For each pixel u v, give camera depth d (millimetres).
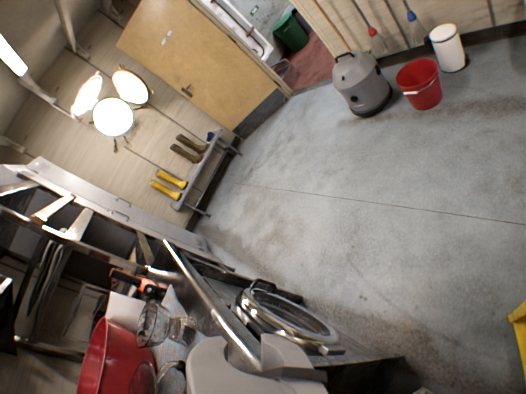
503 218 762
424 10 1185
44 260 708
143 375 328
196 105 2897
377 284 1059
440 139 1142
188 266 673
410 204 1124
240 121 2954
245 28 3262
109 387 348
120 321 607
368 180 1399
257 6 3221
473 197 895
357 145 1606
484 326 652
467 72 1155
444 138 1126
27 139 1875
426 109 1285
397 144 1352
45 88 1911
